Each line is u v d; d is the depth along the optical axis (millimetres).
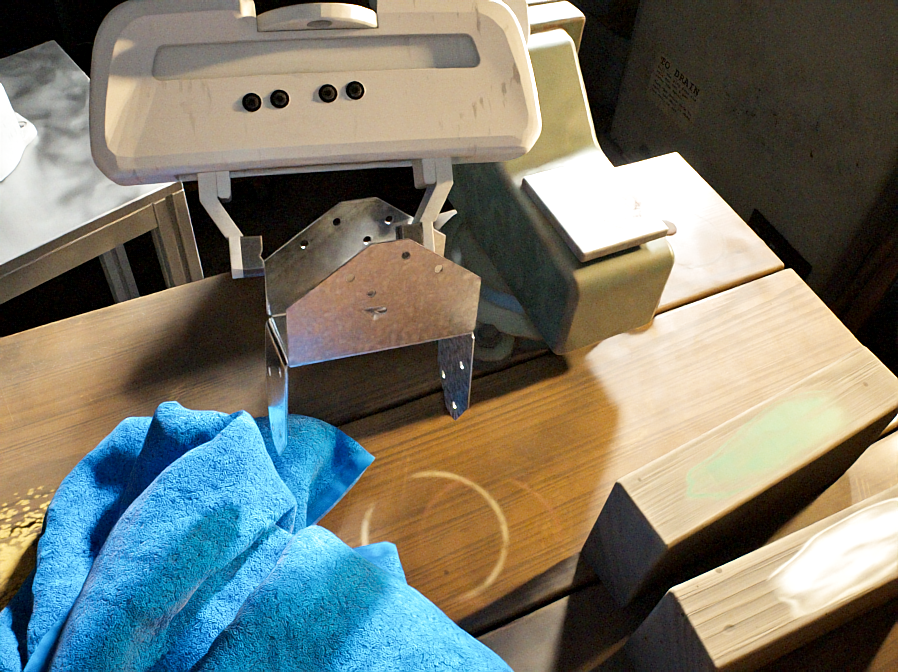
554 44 517
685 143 1731
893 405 439
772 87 1444
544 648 429
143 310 564
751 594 363
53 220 827
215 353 543
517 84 358
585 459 508
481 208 554
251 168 339
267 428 472
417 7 346
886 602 453
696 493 396
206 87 328
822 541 381
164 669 355
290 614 363
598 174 508
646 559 396
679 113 1717
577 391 542
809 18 1313
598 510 485
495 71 356
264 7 2536
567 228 474
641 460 510
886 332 1788
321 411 519
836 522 389
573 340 509
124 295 1403
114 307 564
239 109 332
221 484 400
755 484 401
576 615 442
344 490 466
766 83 1455
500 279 562
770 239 1569
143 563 365
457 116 353
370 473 492
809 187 1437
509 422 523
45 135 918
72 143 911
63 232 816
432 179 360
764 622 354
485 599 445
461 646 380
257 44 334
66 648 342
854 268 1511
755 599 361
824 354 576
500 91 357
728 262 632
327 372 539
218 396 521
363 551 439
